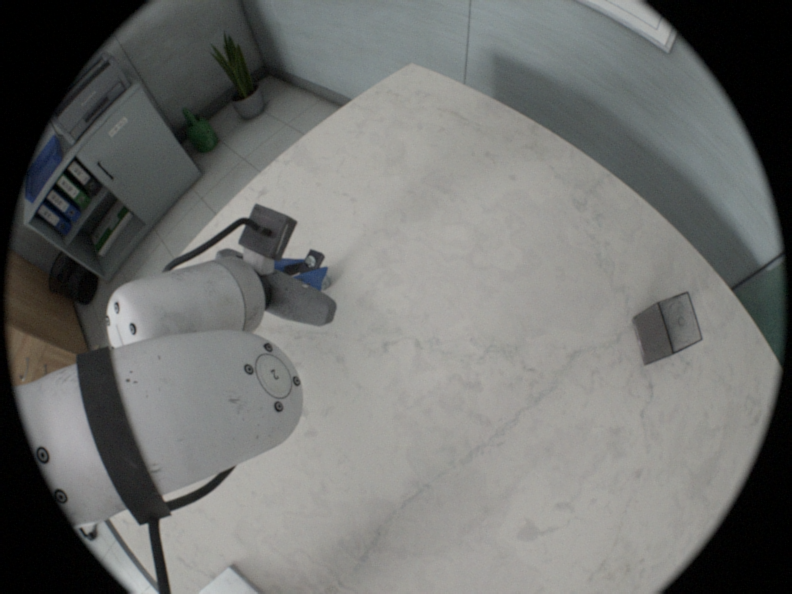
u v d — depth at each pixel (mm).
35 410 88
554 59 721
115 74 831
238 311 269
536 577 352
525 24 678
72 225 1159
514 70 857
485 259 506
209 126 1602
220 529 398
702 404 403
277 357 207
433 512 401
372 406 451
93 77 741
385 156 578
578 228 515
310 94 1785
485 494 404
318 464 429
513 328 472
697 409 402
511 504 396
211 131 1628
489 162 563
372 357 472
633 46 500
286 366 210
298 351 480
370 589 365
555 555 361
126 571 958
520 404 439
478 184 549
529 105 937
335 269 515
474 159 567
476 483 410
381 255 518
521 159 563
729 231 630
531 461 413
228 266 277
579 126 857
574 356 453
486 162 563
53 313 1163
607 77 643
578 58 661
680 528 336
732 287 728
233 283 269
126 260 1518
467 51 913
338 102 1698
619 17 449
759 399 379
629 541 349
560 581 344
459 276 500
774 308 1175
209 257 539
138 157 1207
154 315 190
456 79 1056
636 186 851
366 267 513
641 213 520
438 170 562
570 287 485
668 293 469
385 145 587
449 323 480
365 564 379
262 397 179
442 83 642
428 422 440
